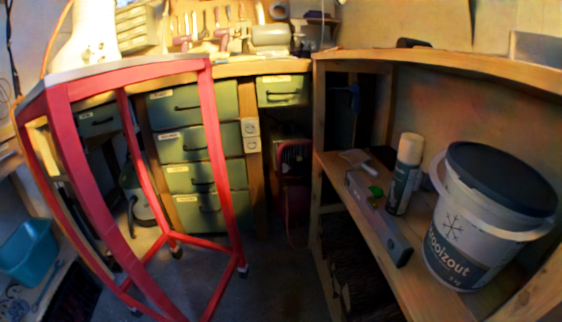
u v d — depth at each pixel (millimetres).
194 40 1016
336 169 662
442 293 239
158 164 856
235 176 896
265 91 747
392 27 620
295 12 1090
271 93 718
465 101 387
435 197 478
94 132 720
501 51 200
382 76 784
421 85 558
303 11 1089
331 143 1432
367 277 580
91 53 273
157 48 1092
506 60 84
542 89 58
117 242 261
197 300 779
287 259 997
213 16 1053
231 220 717
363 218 450
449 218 246
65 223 399
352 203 503
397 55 242
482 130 345
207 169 867
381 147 729
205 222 999
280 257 1011
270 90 748
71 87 172
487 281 193
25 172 564
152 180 911
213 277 902
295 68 697
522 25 132
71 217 618
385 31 673
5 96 400
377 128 903
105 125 717
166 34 1036
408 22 524
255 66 682
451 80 421
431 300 236
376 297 554
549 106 146
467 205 206
